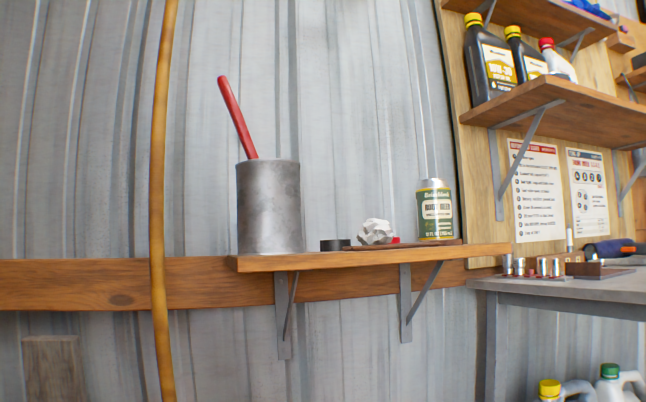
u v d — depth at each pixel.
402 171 0.790
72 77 0.599
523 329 0.865
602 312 0.475
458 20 0.816
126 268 0.578
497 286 0.667
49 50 0.586
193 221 0.655
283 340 0.642
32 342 0.462
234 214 0.681
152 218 0.532
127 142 0.645
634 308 0.425
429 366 0.796
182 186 0.656
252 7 0.719
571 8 0.756
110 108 0.621
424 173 0.828
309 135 0.734
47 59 0.584
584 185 0.907
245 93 0.702
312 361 0.698
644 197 1.047
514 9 0.780
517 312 0.862
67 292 0.541
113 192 0.621
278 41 0.748
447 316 0.797
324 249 0.620
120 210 0.633
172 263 0.602
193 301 0.608
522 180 0.827
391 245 0.525
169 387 0.511
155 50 0.653
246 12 0.715
